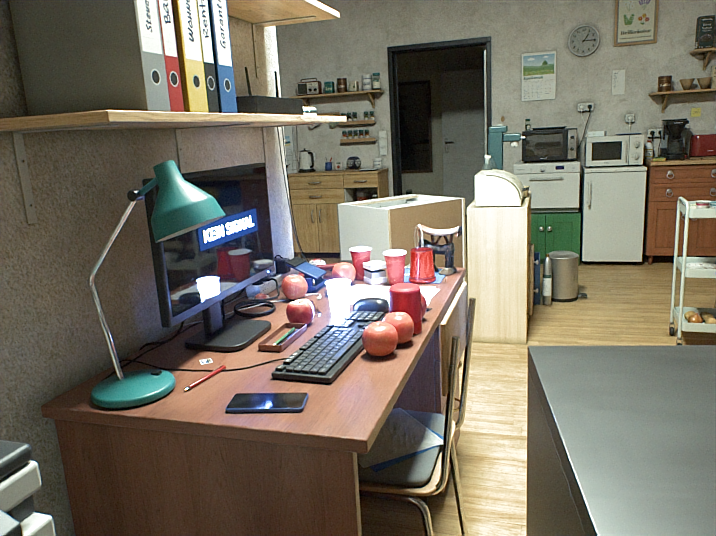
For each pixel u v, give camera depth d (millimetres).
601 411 838
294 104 1821
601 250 5183
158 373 1289
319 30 6007
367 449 1024
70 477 1264
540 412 958
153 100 1143
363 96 6026
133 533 1246
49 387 1292
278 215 2378
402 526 1941
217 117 1361
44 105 1194
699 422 793
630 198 5020
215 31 1351
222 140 1962
